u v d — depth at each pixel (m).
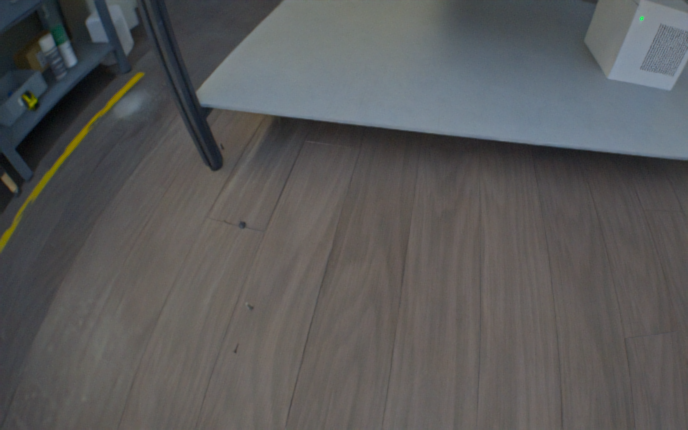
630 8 0.888
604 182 0.989
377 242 0.804
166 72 0.677
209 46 1.463
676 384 0.507
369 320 0.656
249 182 0.903
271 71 0.917
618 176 1.011
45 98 0.868
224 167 0.934
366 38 1.088
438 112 0.827
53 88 0.917
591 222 0.873
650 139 0.808
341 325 0.641
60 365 0.399
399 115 0.809
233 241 0.760
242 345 0.575
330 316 0.654
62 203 0.729
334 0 1.327
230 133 1.042
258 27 1.123
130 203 0.788
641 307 0.673
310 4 1.289
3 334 0.370
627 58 0.965
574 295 0.710
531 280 0.743
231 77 0.886
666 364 0.550
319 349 0.596
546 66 1.042
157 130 1.020
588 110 0.882
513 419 0.501
